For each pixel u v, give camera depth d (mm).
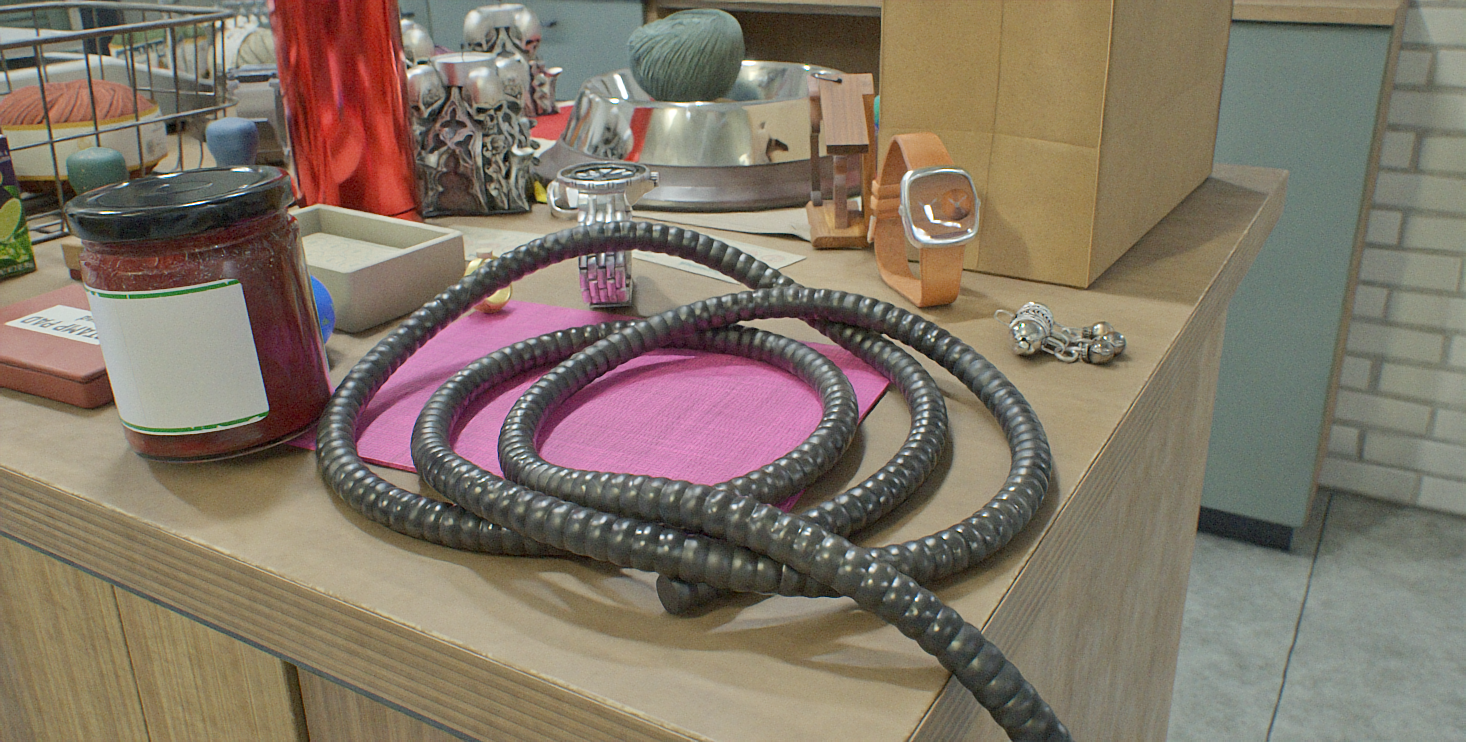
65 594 481
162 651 451
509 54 992
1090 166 548
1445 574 1949
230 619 373
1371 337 2103
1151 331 517
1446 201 1976
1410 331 2068
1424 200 1991
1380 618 1840
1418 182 1987
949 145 589
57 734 530
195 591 378
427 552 360
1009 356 494
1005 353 498
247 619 367
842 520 353
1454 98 1922
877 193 577
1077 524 398
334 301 536
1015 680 293
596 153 748
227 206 387
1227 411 1930
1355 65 1679
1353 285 1945
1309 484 1900
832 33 2421
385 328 542
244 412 406
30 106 730
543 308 556
